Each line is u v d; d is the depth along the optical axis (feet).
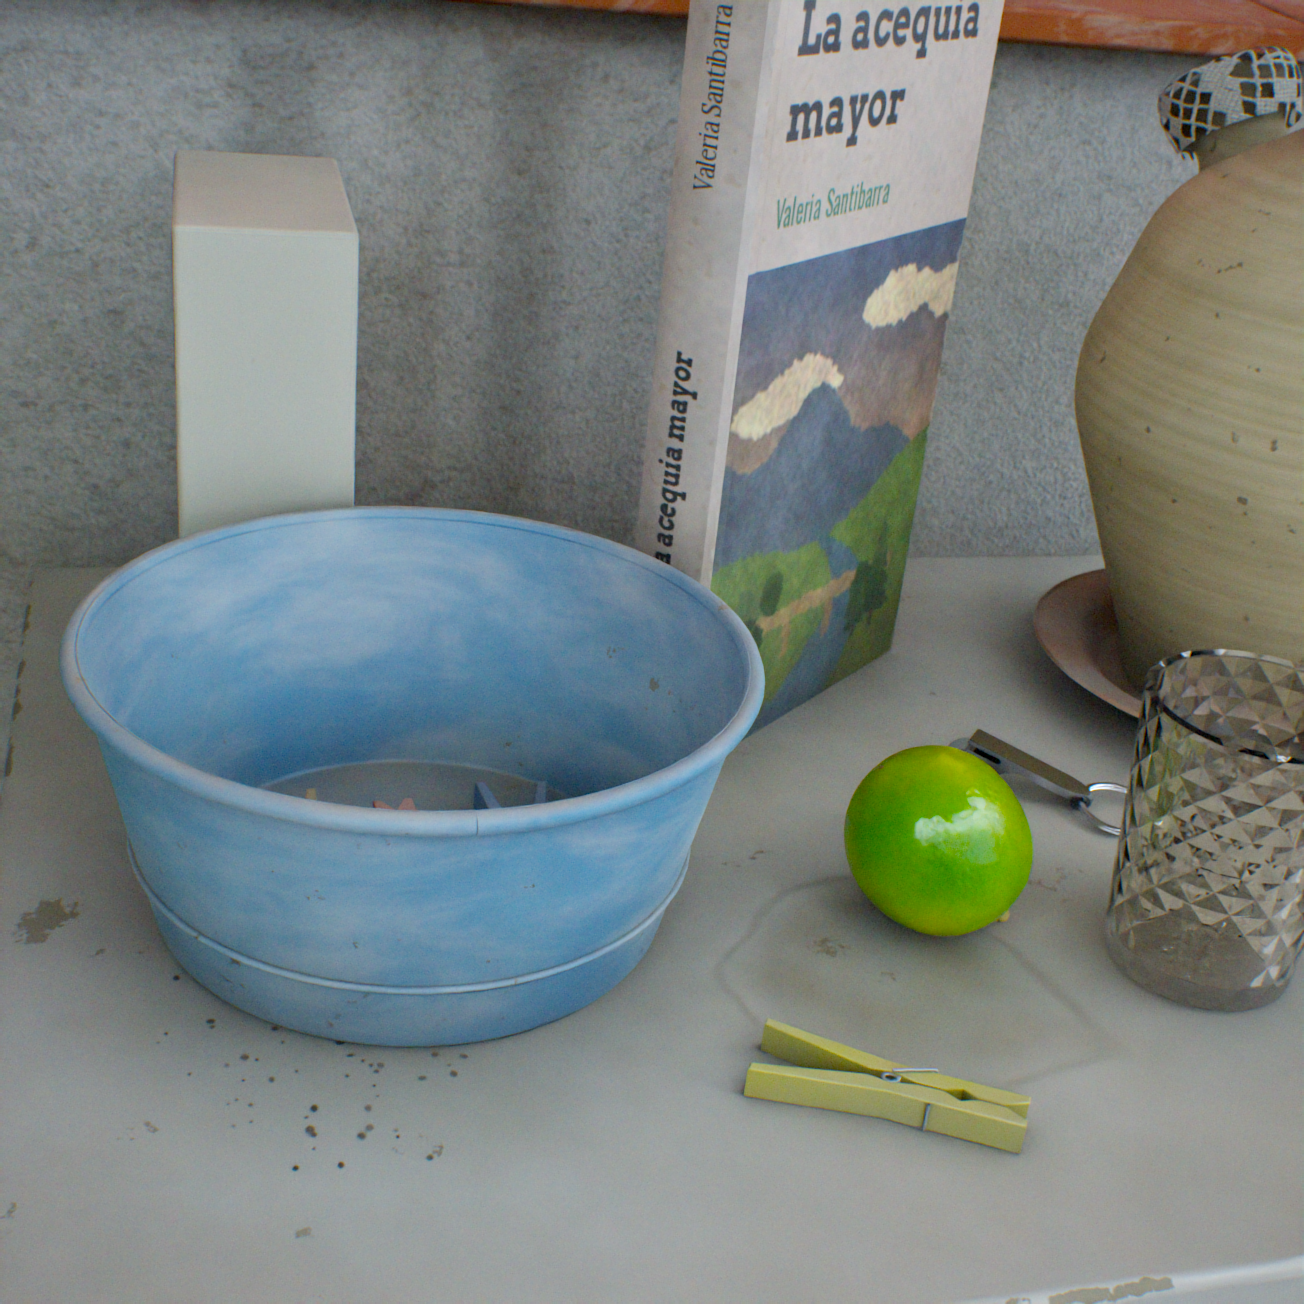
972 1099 1.523
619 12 2.172
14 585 2.406
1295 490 1.919
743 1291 1.339
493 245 2.357
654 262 2.424
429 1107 1.483
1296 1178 1.515
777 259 1.785
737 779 2.012
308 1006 1.511
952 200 2.047
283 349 1.810
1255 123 2.123
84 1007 1.550
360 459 2.448
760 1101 1.532
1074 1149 1.518
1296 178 1.950
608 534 2.597
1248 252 1.925
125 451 2.359
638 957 1.657
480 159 2.301
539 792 1.859
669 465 1.859
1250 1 2.585
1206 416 1.948
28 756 1.902
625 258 2.411
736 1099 1.531
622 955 1.606
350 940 1.450
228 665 1.818
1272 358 1.904
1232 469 1.943
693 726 1.760
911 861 1.681
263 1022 1.557
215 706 1.811
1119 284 2.115
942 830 1.672
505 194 2.330
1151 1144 1.534
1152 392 1.998
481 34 2.230
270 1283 1.300
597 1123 1.486
